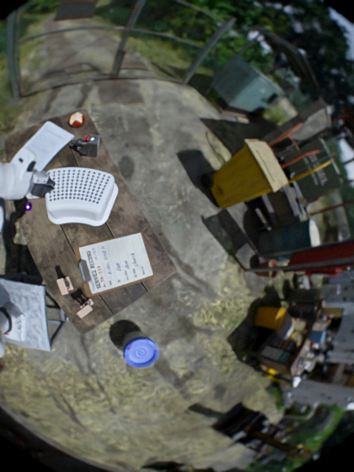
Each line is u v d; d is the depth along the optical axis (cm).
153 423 101.9
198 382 143.5
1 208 20.8
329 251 122.2
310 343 131.9
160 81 238.2
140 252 74.3
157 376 128.3
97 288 62.2
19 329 44.9
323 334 117.7
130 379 116.4
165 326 148.0
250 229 232.9
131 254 72.2
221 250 199.3
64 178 54.2
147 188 174.2
